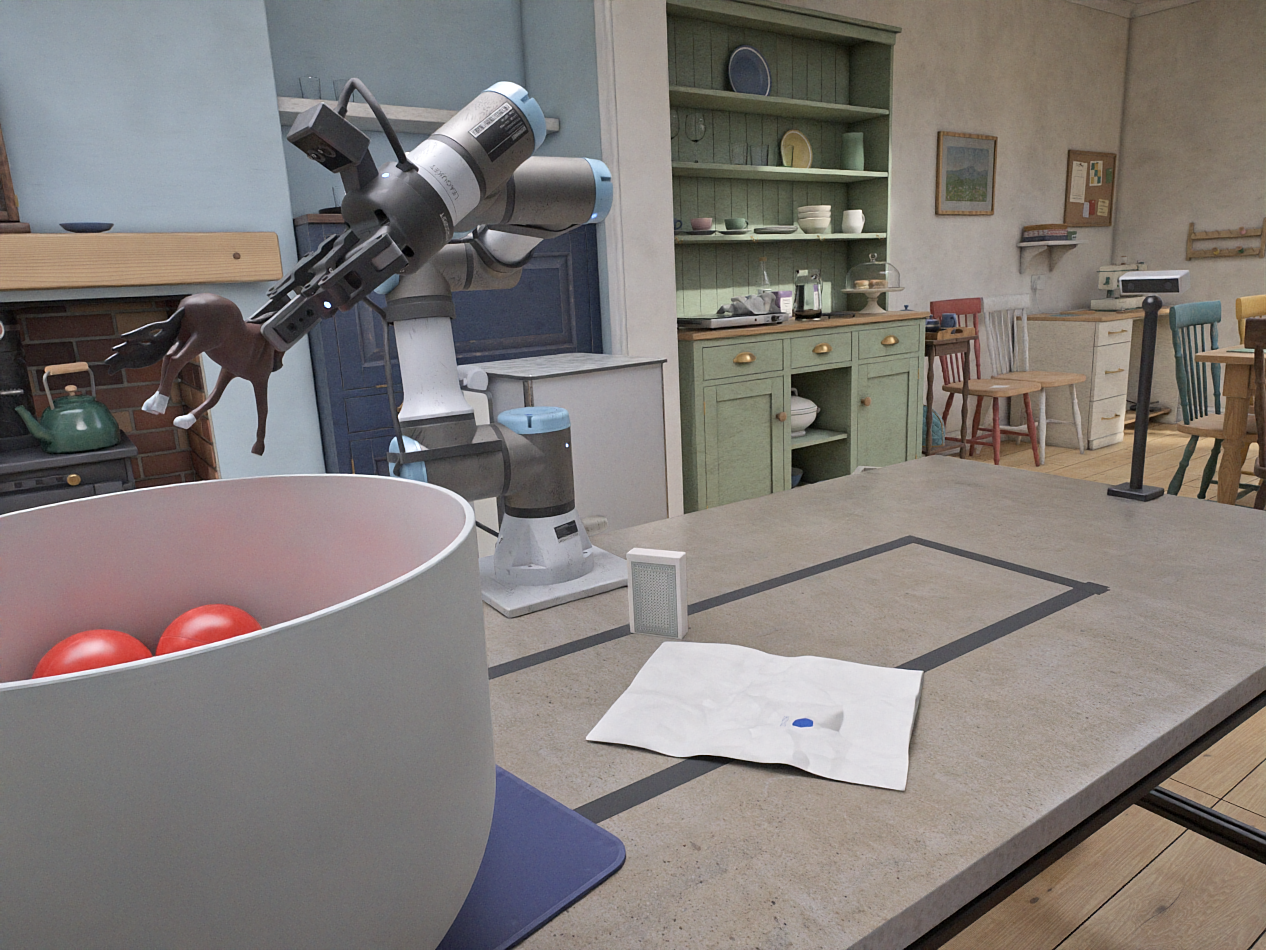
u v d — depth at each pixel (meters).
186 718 0.288
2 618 0.486
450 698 0.383
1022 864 0.610
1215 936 1.383
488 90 0.704
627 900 0.522
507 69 3.036
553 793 0.635
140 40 2.148
